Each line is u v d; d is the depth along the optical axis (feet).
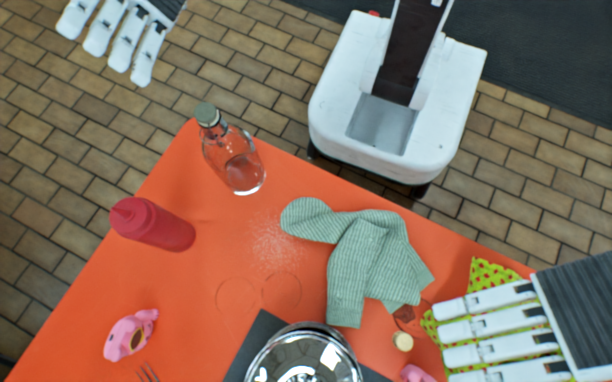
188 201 2.039
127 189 5.051
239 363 1.759
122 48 1.027
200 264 1.926
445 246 1.946
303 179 2.075
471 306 1.060
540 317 0.941
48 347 1.802
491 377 0.939
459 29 5.866
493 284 1.592
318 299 1.864
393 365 1.763
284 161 2.112
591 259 0.911
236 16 6.007
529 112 5.386
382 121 4.565
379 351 1.783
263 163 2.109
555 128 5.298
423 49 2.825
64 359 1.784
